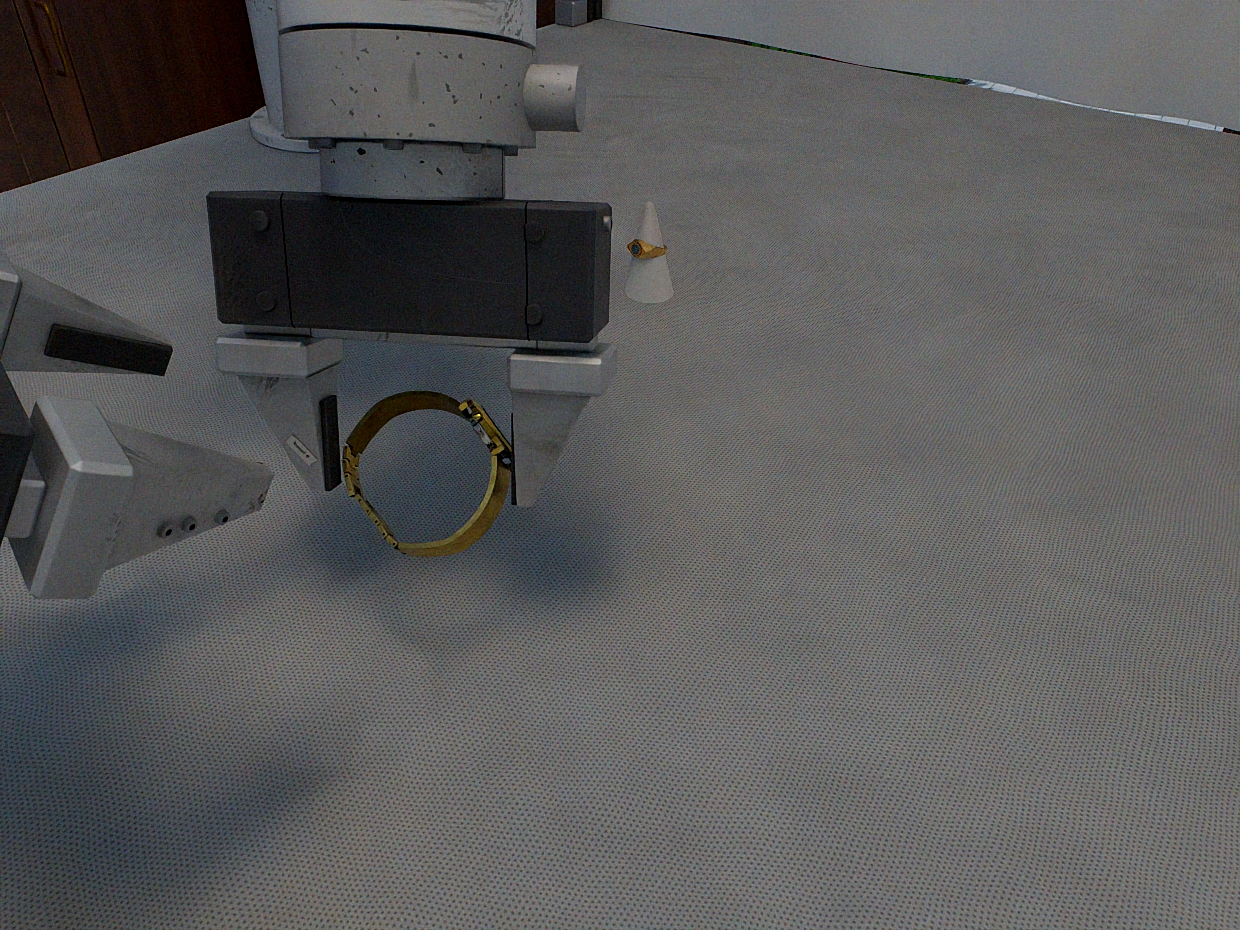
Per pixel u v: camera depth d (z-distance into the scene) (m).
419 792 0.289
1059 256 0.618
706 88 0.904
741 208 0.667
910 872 0.272
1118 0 0.839
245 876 0.266
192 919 0.256
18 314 0.245
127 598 0.350
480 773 0.294
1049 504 0.410
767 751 0.304
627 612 0.351
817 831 0.282
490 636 0.340
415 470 0.416
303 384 0.299
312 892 0.263
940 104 0.884
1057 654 0.341
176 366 0.479
